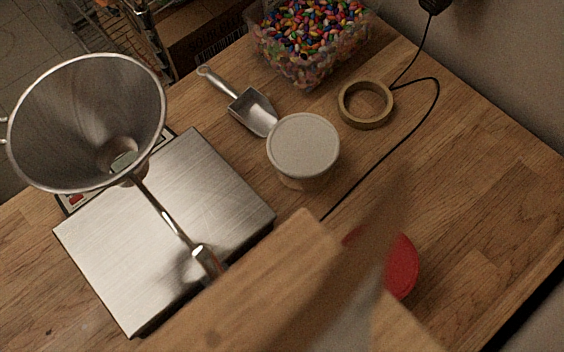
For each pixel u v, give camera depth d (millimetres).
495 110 880
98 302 760
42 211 830
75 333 741
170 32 1158
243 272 286
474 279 752
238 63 948
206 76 897
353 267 110
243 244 717
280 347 98
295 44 876
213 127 888
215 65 948
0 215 830
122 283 696
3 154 1909
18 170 467
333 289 106
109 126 555
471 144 852
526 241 775
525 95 844
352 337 165
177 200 748
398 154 850
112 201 751
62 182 477
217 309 277
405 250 702
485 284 748
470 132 863
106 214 742
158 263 706
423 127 871
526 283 663
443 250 774
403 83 913
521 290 659
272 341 88
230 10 1189
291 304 277
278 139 788
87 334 740
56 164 505
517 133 858
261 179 839
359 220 801
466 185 820
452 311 733
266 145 784
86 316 752
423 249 776
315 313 106
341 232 793
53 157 509
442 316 731
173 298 684
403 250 702
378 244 119
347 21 911
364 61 938
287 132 793
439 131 866
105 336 738
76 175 506
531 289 659
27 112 505
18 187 1844
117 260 711
